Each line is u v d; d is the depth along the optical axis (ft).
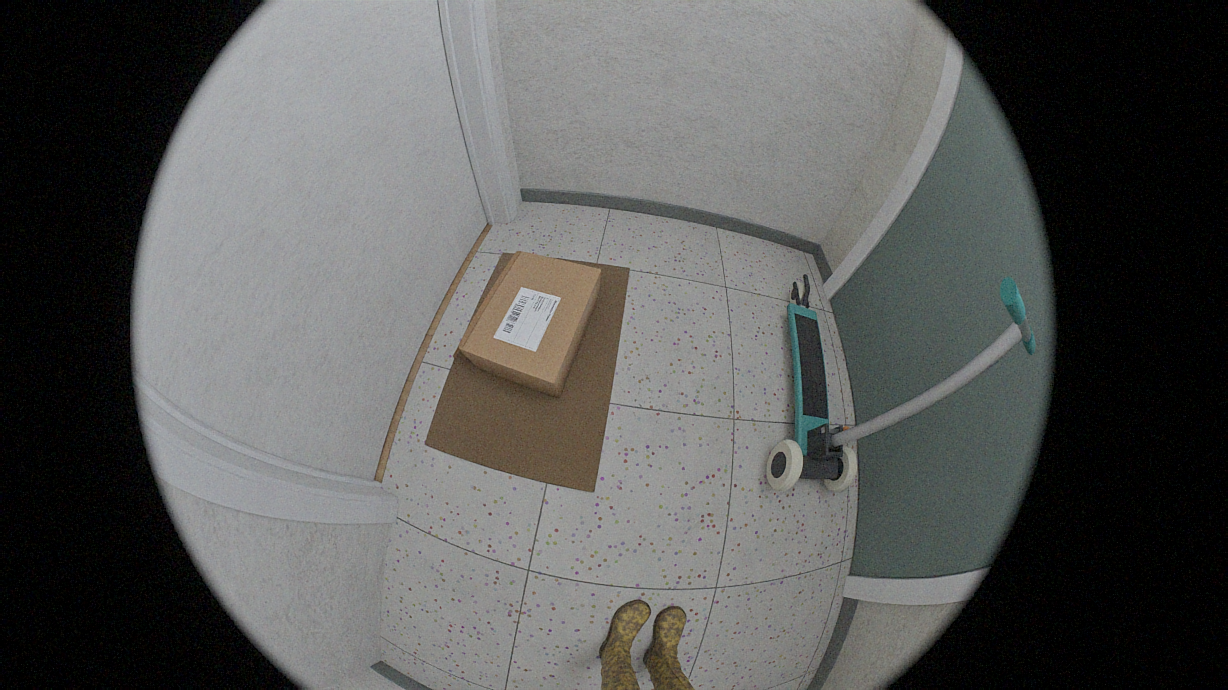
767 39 1.195
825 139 1.768
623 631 1.079
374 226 1.448
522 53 1.743
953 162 0.547
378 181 1.356
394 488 1.614
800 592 1.144
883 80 0.870
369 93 0.950
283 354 0.874
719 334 2.355
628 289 2.587
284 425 0.849
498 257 2.793
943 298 0.950
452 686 0.691
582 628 1.177
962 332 0.740
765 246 2.997
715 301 2.539
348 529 1.014
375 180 1.327
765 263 2.841
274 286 0.778
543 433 1.890
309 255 0.982
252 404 0.638
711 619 1.160
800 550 1.356
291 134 0.585
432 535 1.472
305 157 0.743
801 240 2.873
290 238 0.824
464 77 1.608
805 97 1.514
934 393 0.644
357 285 1.410
